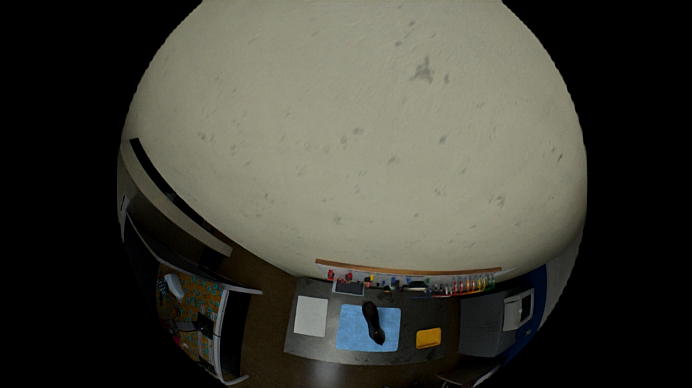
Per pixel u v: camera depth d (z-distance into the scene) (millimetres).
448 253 316
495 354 575
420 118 99
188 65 68
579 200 104
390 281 643
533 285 859
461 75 71
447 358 1144
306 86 91
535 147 88
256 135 126
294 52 74
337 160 140
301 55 76
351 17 58
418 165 131
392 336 874
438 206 175
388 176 147
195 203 307
